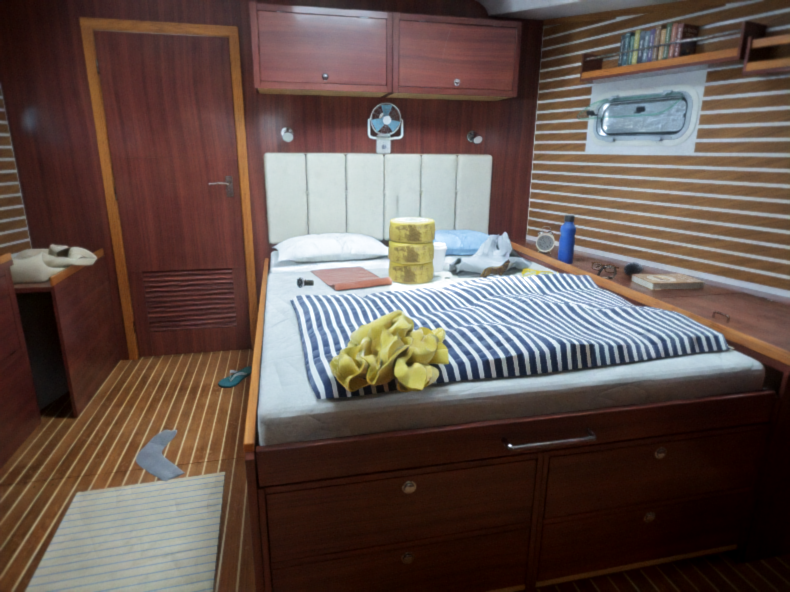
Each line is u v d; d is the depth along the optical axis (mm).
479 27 2628
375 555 1218
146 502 1758
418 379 1108
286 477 1107
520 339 1332
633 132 2553
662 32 2229
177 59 2599
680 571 1498
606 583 1453
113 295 2841
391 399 1165
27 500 1770
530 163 3174
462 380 1254
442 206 3077
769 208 2036
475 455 1203
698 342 1437
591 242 2840
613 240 2710
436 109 2957
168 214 2788
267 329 1604
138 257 2814
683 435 1334
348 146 2904
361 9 2727
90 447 2087
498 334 1367
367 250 2611
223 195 2825
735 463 1405
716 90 2159
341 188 2915
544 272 2386
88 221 2712
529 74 3022
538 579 1359
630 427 1286
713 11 2135
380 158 2918
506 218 3238
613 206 2684
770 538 1526
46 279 2206
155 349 2971
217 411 2383
